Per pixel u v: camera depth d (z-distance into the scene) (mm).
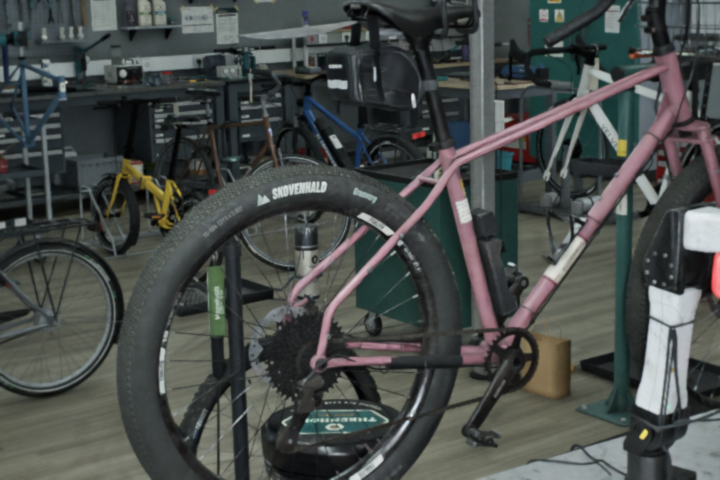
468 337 5994
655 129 2735
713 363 5506
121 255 7964
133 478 4391
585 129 10449
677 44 10176
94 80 10069
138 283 2225
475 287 2573
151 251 8062
